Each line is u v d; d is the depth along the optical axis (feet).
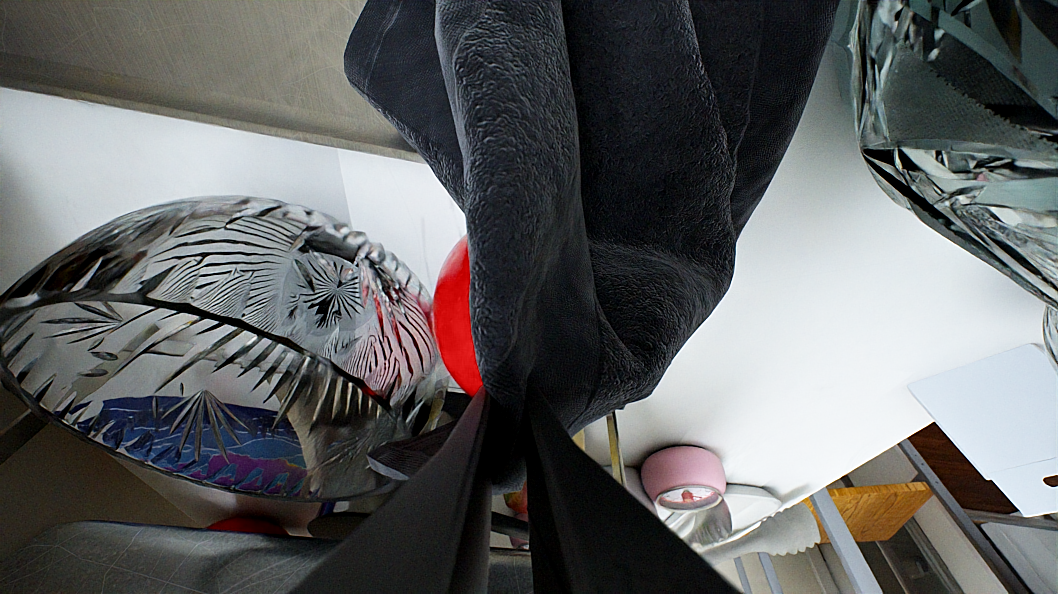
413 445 0.410
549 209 0.281
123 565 0.549
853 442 1.057
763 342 0.794
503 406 0.263
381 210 0.612
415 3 0.395
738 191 0.487
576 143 0.316
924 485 3.215
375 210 0.612
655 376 0.341
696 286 0.443
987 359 0.801
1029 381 0.741
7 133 0.546
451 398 0.810
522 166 0.257
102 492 1.467
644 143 0.433
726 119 0.430
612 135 0.435
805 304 0.719
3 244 0.681
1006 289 0.681
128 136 0.543
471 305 0.263
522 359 0.267
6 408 1.137
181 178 0.585
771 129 0.426
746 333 0.777
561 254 0.340
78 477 1.370
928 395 0.836
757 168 0.462
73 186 0.599
